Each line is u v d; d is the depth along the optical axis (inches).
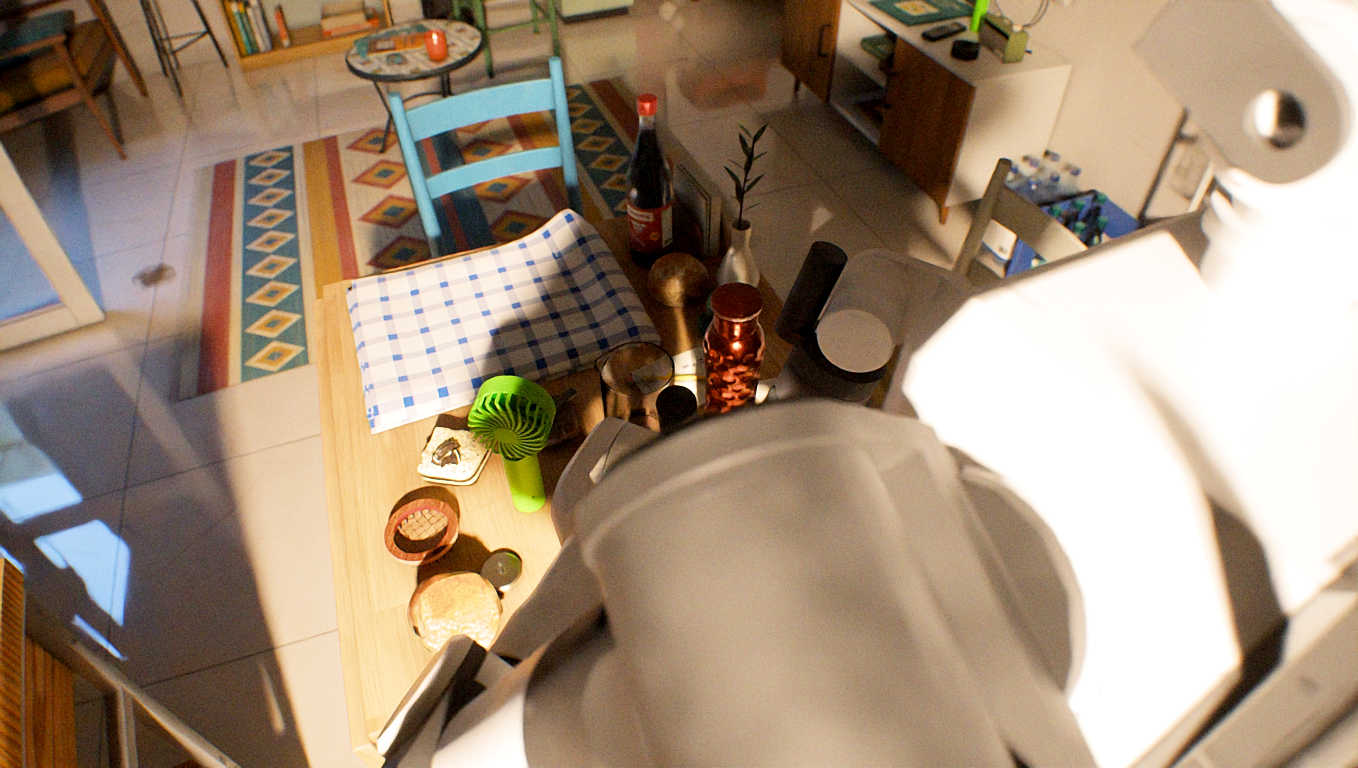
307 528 72.73
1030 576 8.74
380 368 44.78
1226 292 10.04
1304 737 6.03
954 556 8.79
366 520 38.30
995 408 9.71
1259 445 8.21
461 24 116.35
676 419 24.32
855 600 7.03
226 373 87.54
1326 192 7.43
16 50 106.97
